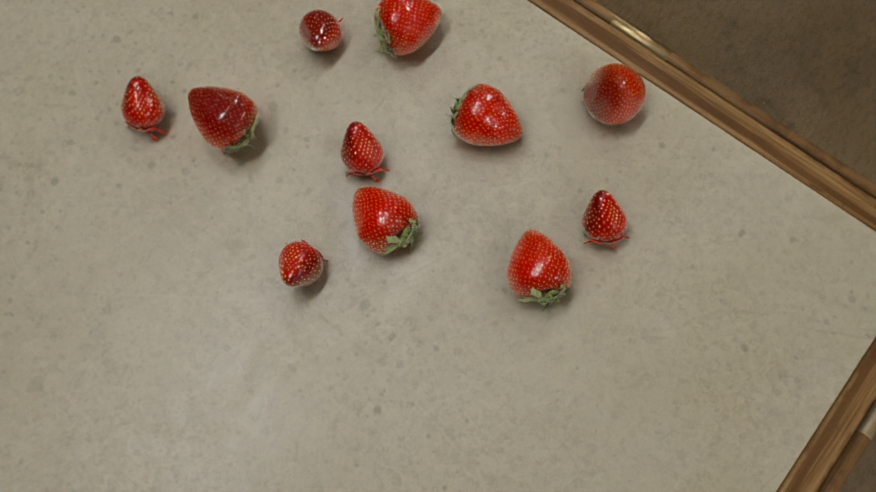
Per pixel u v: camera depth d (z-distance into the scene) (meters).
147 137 0.586
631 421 0.536
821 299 0.555
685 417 0.536
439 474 0.528
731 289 0.557
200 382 0.543
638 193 0.574
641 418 0.536
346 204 0.573
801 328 0.550
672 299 0.555
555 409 0.538
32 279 0.560
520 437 0.533
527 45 0.603
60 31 0.607
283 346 0.548
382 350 0.548
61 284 0.559
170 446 0.533
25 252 0.565
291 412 0.538
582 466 0.529
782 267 0.561
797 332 0.550
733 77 1.412
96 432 0.535
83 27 0.608
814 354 0.546
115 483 0.527
